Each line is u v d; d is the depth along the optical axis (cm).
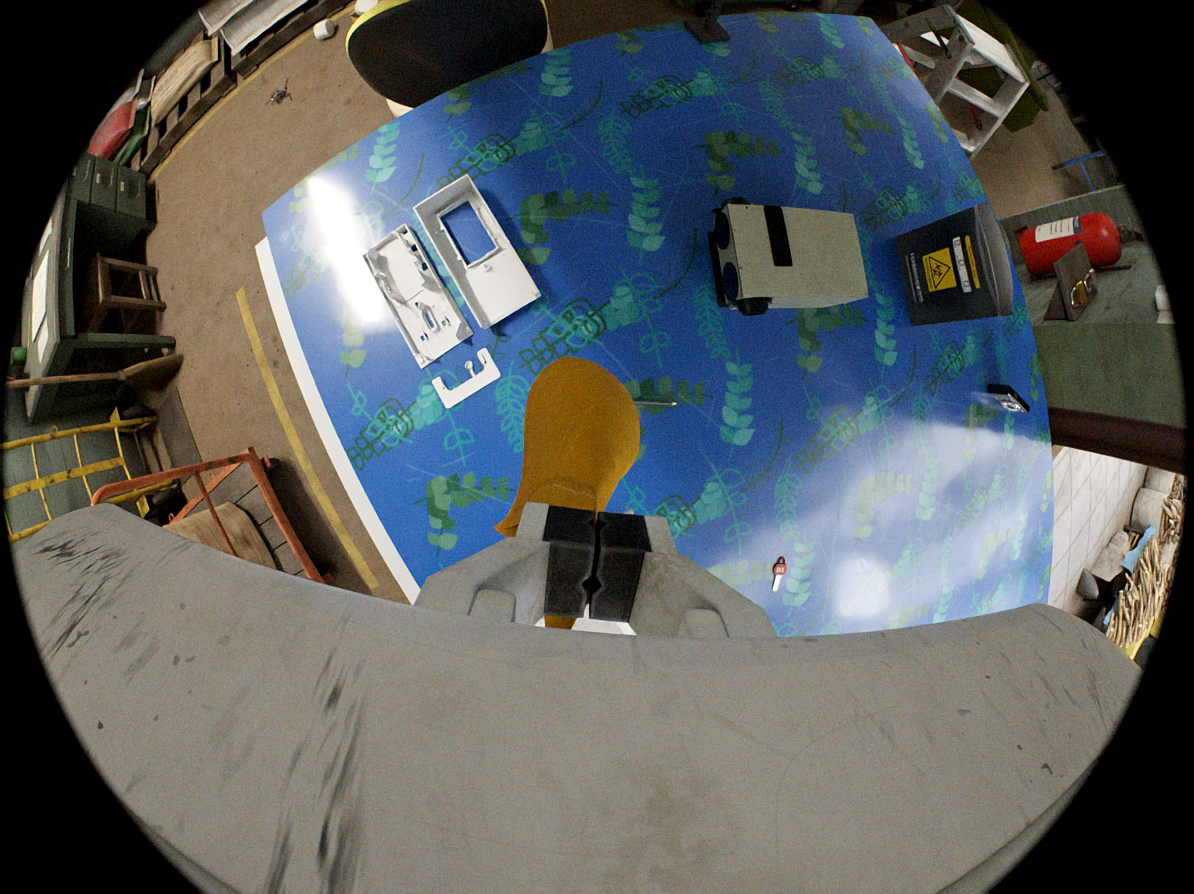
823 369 56.2
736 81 49.0
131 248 118.7
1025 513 62.1
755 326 55.1
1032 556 64.2
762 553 59.9
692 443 57.1
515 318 54.0
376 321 53.3
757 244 44.3
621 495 57.8
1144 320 25.8
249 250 126.9
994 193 130.5
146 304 112.4
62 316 58.8
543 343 54.6
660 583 7.4
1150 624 101.3
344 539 145.6
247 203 123.2
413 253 50.2
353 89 118.0
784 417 57.0
